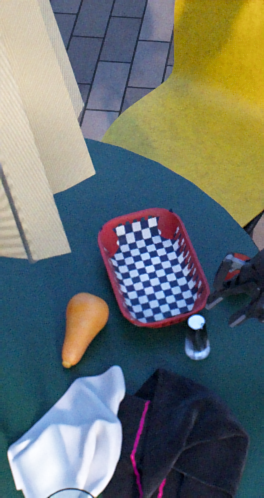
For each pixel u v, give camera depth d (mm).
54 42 1457
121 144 2519
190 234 1987
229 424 1670
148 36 3464
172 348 1817
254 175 2456
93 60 3387
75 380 1774
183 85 2659
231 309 1871
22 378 1777
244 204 2388
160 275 1918
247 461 1671
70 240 1979
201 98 2640
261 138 2546
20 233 1352
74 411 1728
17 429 1711
